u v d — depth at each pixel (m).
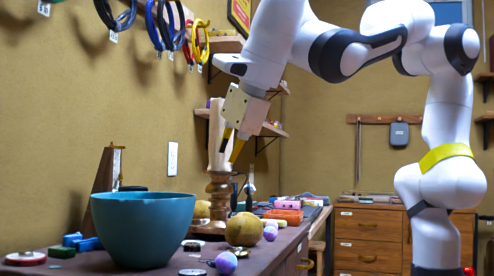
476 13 3.275
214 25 1.966
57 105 0.965
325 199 2.680
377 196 3.212
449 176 0.995
